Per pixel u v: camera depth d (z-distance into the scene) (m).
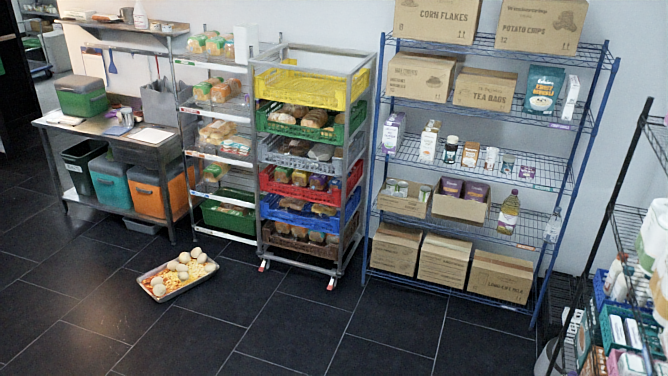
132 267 3.709
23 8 9.855
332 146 3.389
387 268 3.500
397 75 2.825
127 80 4.101
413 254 3.369
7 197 4.535
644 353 1.376
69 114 3.976
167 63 3.880
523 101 3.070
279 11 3.356
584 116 2.929
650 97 1.833
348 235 3.591
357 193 3.609
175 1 3.600
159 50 3.849
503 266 3.243
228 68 3.144
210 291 3.503
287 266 3.775
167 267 3.596
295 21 3.349
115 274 3.633
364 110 3.350
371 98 3.346
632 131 2.930
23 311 3.274
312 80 3.393
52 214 4.309
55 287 3.490
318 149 3.333
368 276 3.700
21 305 3.323
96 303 3.362
